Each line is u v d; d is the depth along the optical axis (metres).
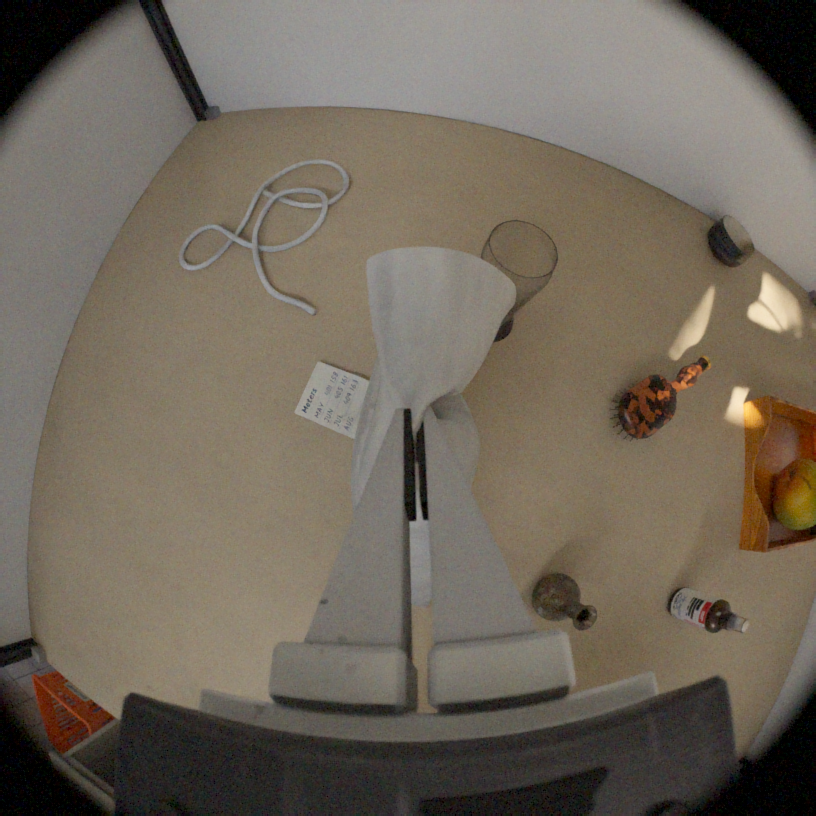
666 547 0.427
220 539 0.436
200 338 0.488
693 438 0.456
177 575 0.425
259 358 0.481
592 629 0.409
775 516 0.420
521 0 0.273
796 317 0.505
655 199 0.544
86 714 0.592
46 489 0.444
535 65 0.397
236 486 0.449
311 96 0.560
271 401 0.470
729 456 0.450
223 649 0.406
